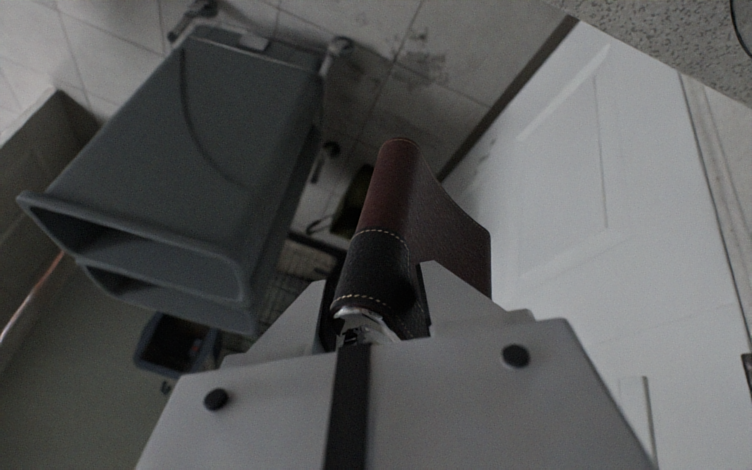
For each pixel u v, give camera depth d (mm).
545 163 1010
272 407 99
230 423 98
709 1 272
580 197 828
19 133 1782
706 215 553
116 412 2286
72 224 1053
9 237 2003
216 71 1182
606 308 656
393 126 1608
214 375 113
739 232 490
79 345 2373
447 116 1507
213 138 1052
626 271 646
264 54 1250
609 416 79
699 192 576
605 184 777
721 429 443
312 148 1517
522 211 1039
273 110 1139
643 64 796
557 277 800
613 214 730
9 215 1941
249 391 105
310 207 2212
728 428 438
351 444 82
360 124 1642
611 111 852
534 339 98
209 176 982
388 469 80
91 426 2224
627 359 585
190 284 1092
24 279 2289
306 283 2966
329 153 1709
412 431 86
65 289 2480
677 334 529
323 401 97
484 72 1330
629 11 288
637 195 684
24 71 1875
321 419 93
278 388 104
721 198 530
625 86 824
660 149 674
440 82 1399
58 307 2426
